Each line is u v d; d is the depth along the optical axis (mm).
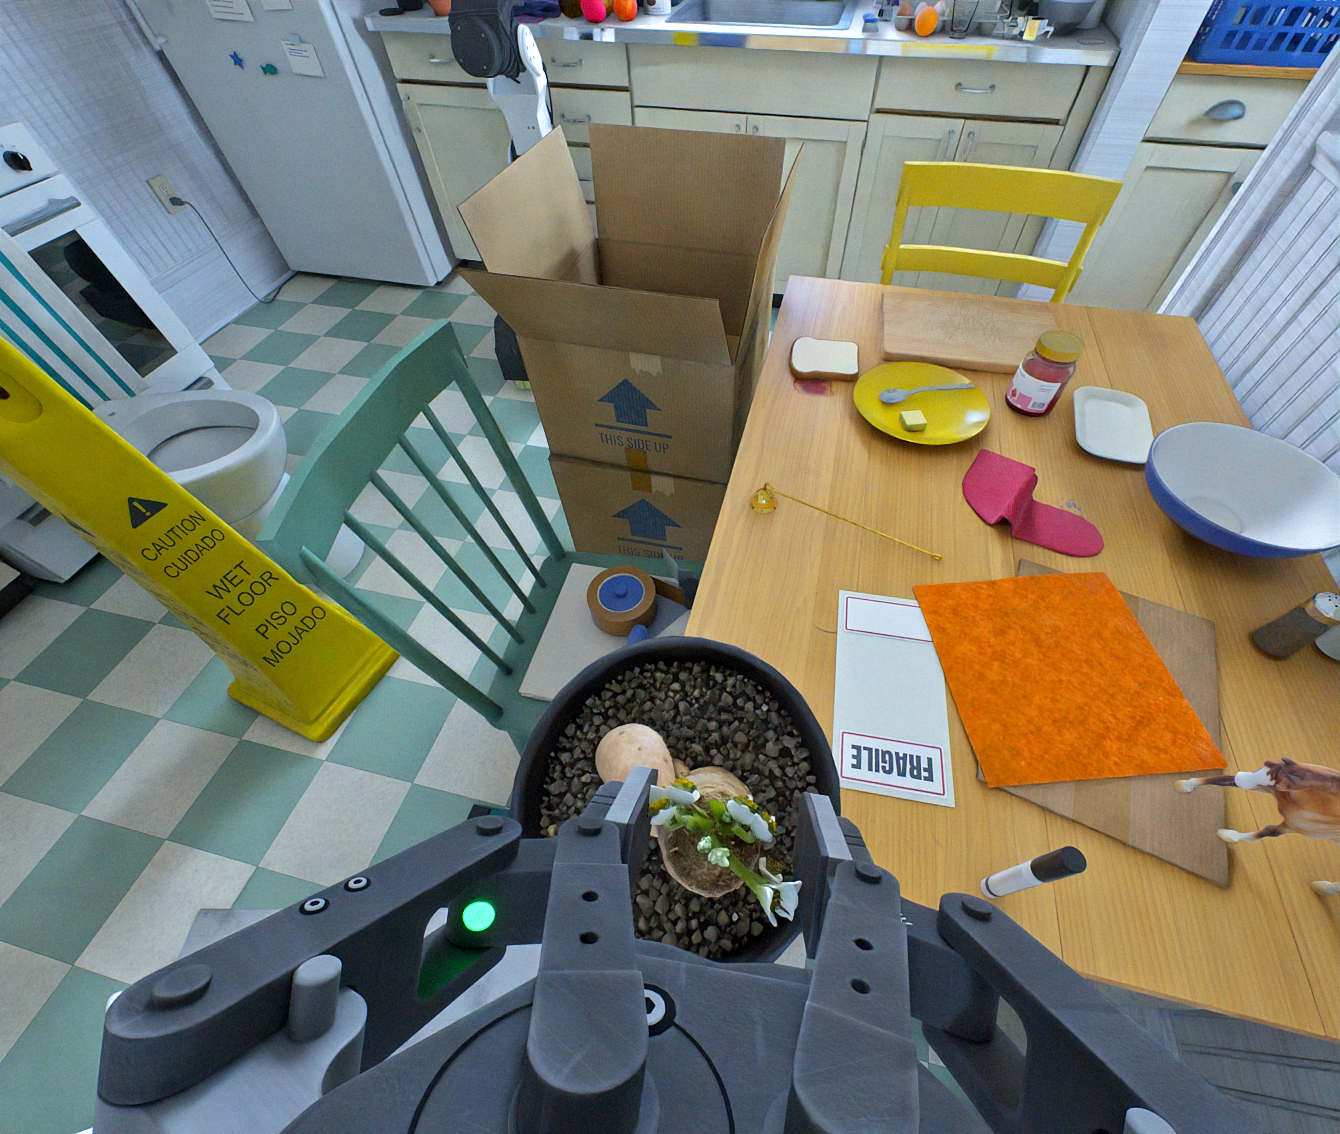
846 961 76
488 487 1833
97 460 848
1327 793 387
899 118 1829
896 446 820
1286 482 709
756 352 1250
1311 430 770
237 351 2314
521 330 1053
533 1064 52
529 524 1735
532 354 1108
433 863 94
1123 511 741
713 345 951
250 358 2284
